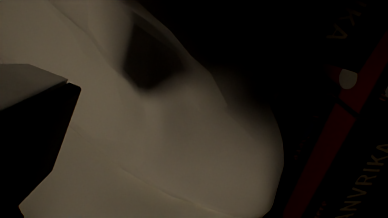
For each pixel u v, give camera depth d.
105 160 0.130
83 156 0.131
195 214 0.122
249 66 0.101
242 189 0.120
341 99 0.675
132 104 0.113
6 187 0.054
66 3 0.103
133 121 0.114
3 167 0.050
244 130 0.112
